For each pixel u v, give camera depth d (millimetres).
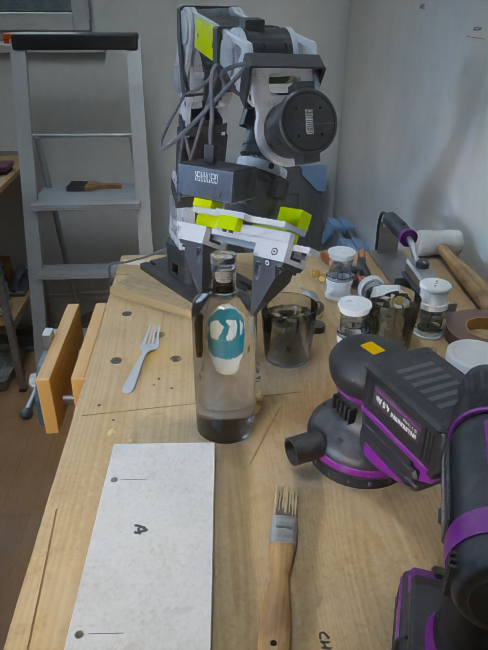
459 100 1287
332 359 648
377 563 578
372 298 917
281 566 558
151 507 616
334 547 595
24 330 2617
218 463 700
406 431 548
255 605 538
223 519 626
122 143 2400
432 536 607
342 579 562
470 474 352
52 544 597
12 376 2336
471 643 395
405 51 1619
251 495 656
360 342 656
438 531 613
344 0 2199
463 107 1268
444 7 1352
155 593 528
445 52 1354
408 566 575
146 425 763
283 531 593
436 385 555
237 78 591
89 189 2163
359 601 542
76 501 647
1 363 2413
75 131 2366
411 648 428
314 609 535
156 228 2585
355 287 1122
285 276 628
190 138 898
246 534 609
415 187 1571
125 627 500
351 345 652
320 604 539
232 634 514
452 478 366
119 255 2636
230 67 594
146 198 2080
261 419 773
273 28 637
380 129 1868
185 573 546
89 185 2179
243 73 595
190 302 1028
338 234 2168
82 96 2304
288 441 678
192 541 578
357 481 664
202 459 680
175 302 1027
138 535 584
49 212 2521
